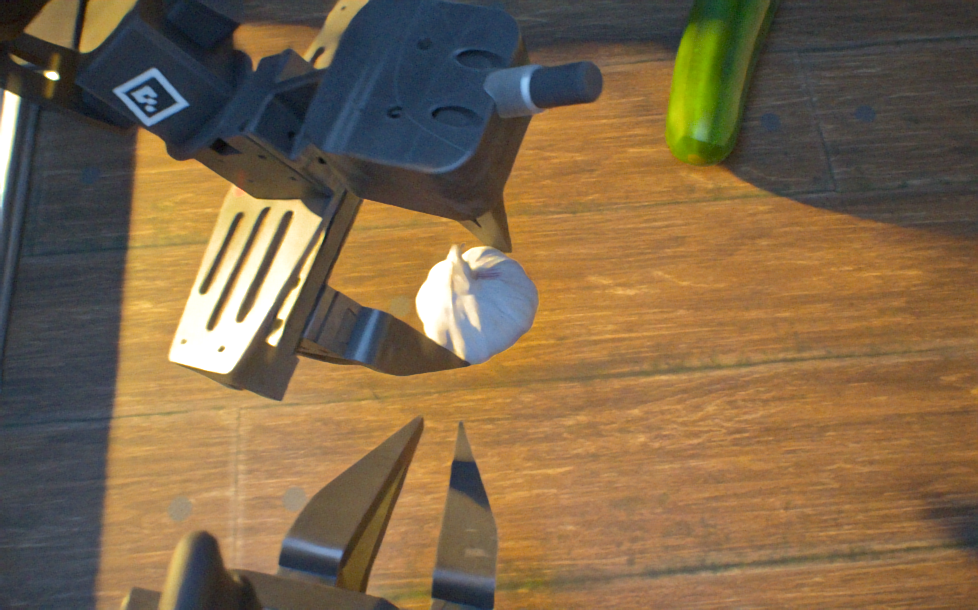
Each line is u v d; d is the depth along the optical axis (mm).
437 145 196
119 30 235
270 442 420
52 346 441
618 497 408
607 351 435
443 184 198
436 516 406
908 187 469
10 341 443
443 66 204
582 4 520
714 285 448
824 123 485
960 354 432
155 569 398
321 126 206
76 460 418
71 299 451
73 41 482
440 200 207
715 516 404
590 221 464
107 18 248
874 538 399
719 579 393
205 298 282
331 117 206
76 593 395
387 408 426
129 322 446
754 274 450
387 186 211
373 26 214
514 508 406
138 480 414
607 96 494
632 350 435
